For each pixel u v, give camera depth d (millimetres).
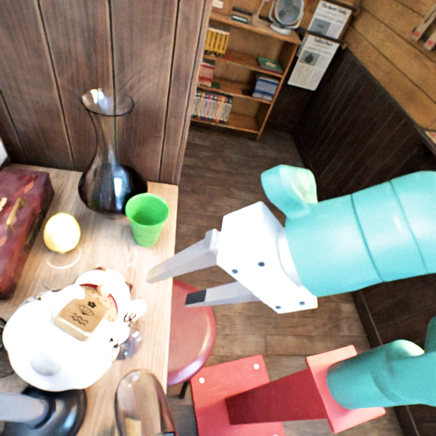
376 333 1536
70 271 513
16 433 329
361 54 1941
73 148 619
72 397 366
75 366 328
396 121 1575
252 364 1331
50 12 418
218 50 2000
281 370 1360
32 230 511
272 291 237
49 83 501
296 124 2819
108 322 394
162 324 497
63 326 313
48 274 499
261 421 871
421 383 392
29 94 515
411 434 1282
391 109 1621
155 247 593
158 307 514
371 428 1301
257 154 2487
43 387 338
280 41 2185
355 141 1901
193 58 482
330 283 194
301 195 204
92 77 498
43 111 544
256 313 1518
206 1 419
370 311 1604
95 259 540
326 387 576
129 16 428
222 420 1157
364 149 1810
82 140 603
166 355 468
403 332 1383
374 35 1835
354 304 1727
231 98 2303
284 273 215
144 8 421
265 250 200
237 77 2395
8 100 522
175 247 1650
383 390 453
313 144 2447
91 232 575
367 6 1940
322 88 2401
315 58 2170
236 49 2214
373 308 1585
